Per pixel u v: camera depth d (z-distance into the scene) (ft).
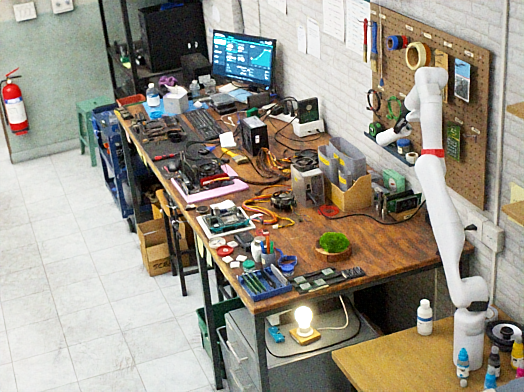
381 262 9.955
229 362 11.995
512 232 9.222
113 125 17.206
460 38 9.184
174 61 18.691
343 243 10.137
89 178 20.436
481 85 8.990
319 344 10.471
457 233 8.629
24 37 20.703
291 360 10.274
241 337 10.848
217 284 14.563
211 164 13.050
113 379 13.459
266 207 11.575
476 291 8.480
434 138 9.011
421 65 9.769
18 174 21.269
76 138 22.148
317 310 10.954
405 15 10.312
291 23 13.954
